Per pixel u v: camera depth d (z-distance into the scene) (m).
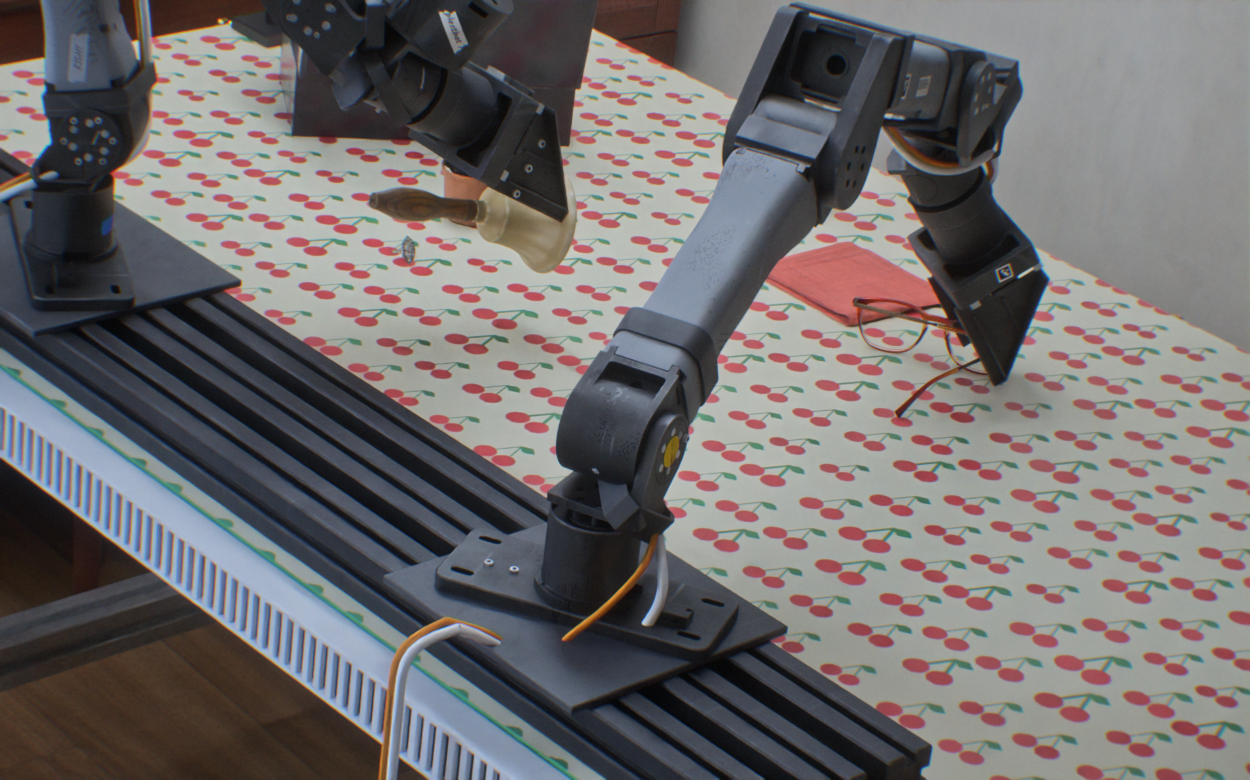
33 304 2.423
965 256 2.519
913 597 2.275
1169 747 2.133
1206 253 3.387
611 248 2.757
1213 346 2.712
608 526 2.086
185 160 2.826
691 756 1.993
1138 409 2.587
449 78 2.421
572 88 2.901
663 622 2.089
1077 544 2.372
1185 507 2.444
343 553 2.182
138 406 2.334
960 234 2.506
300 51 2.847
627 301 2.664
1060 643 2.239
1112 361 2.663
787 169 2.178
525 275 2.688
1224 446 2.544
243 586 2.205
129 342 2.436
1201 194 3.376
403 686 2.045
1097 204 3.491
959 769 2.080
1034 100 3.533
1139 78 3.410
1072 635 2.251
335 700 2.154
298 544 2.220
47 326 2.400
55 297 2.421
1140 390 2.620
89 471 2.320
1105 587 2.318
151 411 2.322
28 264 2.468
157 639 3.309
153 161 2.816
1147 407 2.592
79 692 3.539
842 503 2.389
